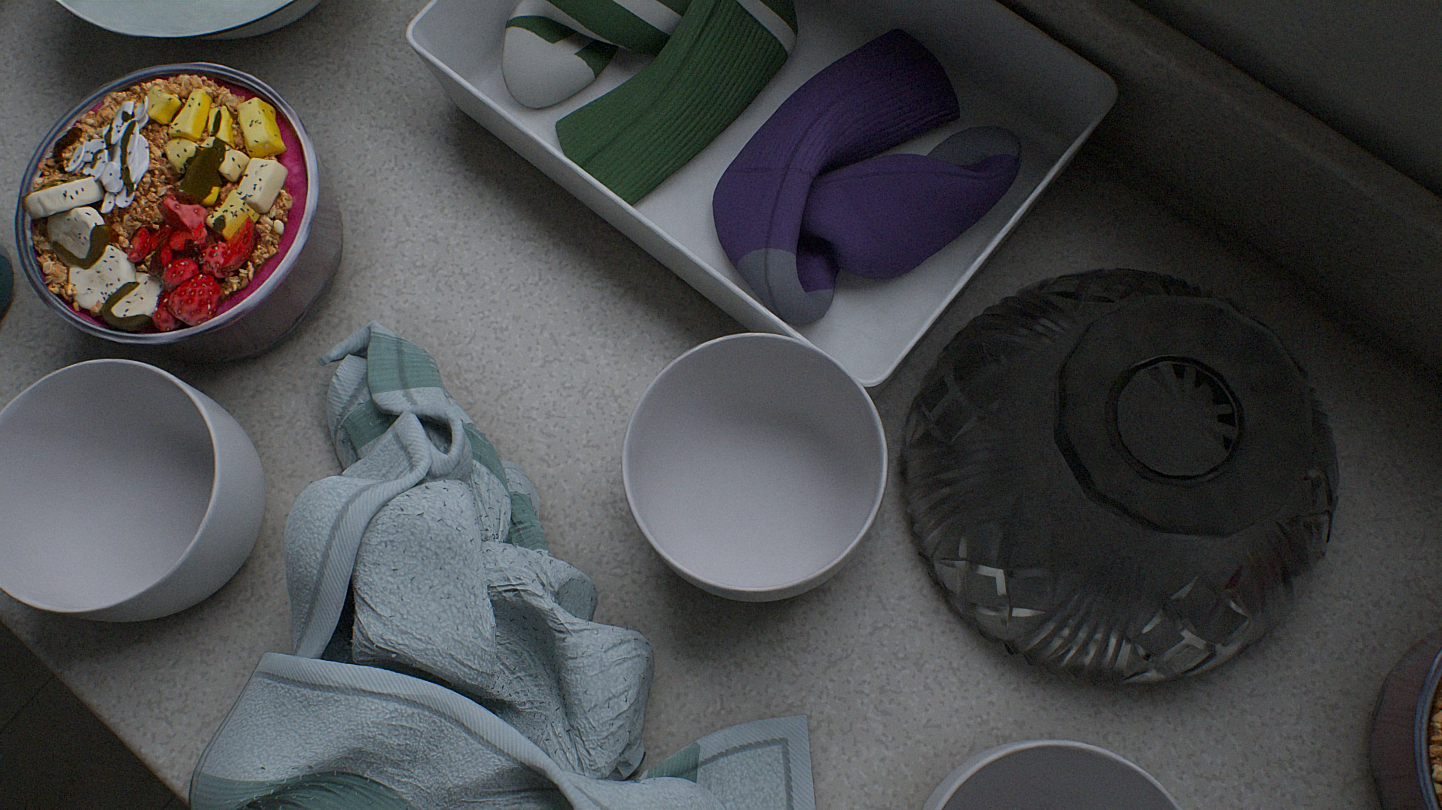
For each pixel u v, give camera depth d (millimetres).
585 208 656
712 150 657
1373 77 521
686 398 587
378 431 588
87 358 646
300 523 544
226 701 594
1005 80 638
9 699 1501
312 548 538
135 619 558
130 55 696
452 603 537
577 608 572
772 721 573
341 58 688
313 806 536
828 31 673
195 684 597
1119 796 535
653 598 597
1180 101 574
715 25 626
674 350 631
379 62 686
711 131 642
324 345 642
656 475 588
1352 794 557
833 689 581
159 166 587
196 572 546
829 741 575
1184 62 557
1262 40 549
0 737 1489
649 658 560
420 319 643
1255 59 561
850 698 580
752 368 584
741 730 570
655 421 575
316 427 630
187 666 599
